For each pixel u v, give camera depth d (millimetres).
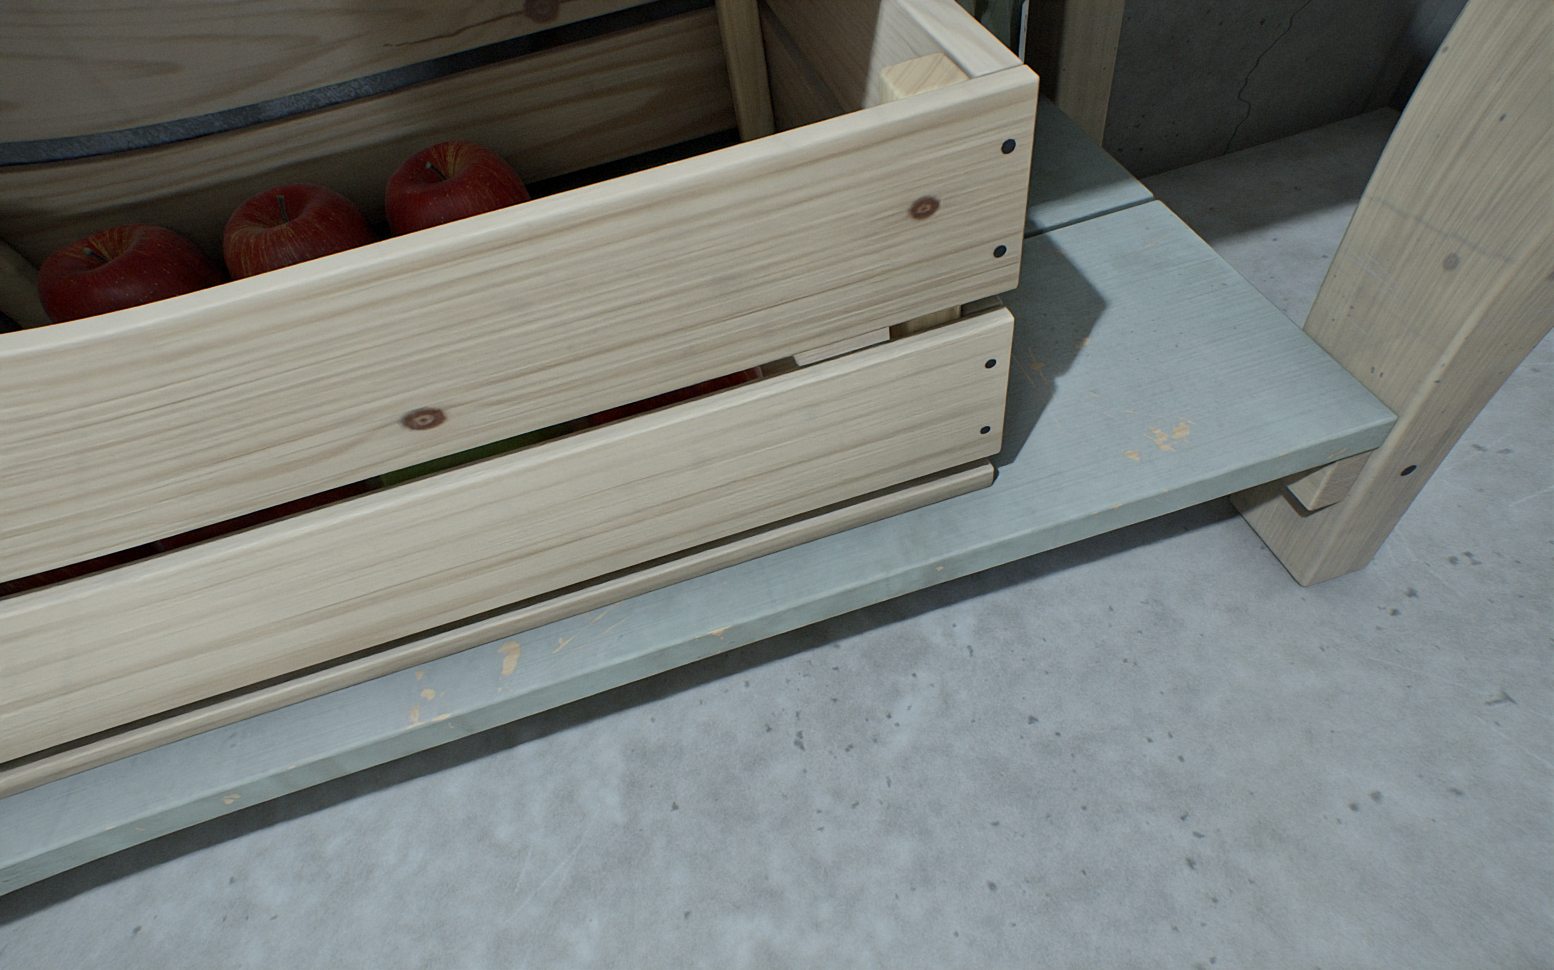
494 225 209
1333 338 368
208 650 290
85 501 235
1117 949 354
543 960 381
